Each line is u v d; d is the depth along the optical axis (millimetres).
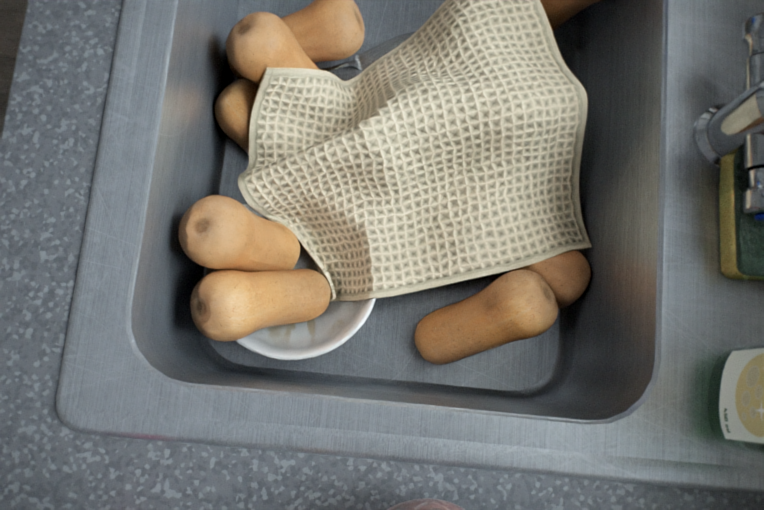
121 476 488
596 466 502
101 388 495
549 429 506
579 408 571
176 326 615
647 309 541
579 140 630
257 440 493
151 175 525
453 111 593
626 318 573
